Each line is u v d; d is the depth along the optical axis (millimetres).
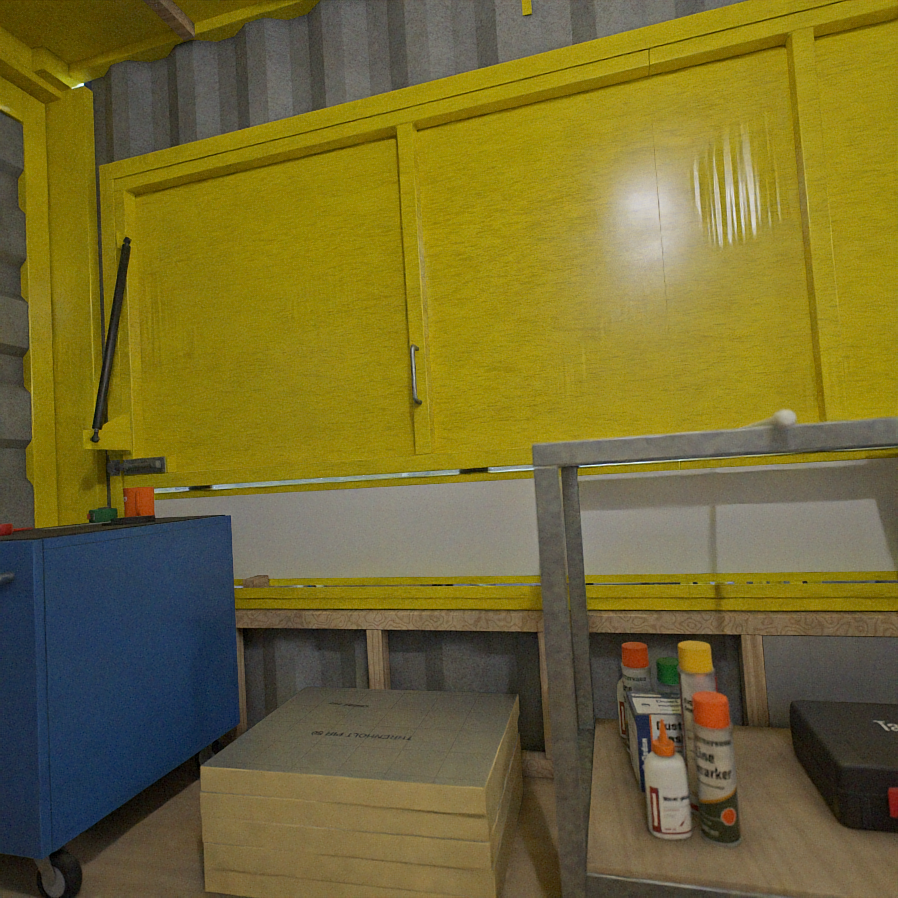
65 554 1209
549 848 1253
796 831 994
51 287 2122
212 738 1594
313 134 1841
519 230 1703
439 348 1761
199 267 2005
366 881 1101
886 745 1048
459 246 1752
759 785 1140
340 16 1831
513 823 1306
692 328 1567
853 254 1467
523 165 1704
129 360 2015
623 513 1604
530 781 1528
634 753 1197
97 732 1252
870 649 1353
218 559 1670
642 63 1572
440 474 1745
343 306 1852
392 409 1797
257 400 1929
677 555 1583
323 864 1121
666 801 993
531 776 1551
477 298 1732
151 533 1437
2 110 1988
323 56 1844
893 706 1205
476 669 1671
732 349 1538
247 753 1241
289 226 1913
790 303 1504
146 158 2015
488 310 1722
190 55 1983
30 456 2010
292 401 1893
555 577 964
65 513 2077
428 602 1695
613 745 1339
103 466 2072
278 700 1830
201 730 1555
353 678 1768
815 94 1456
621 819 1057
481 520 1713
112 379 2030
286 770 1156
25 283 2037
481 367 1723
